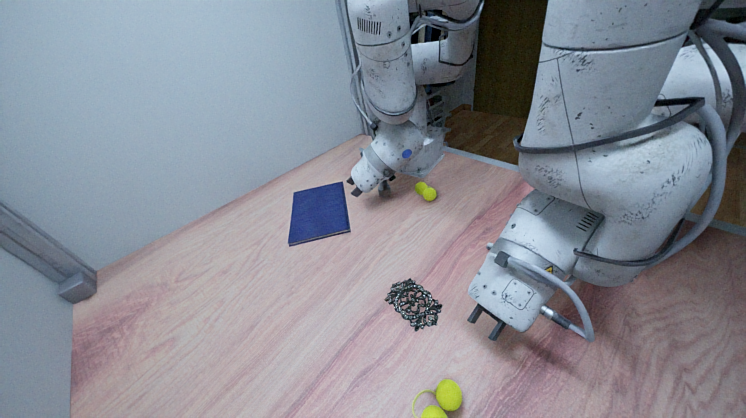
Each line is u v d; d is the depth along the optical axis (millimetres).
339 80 809
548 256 267
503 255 276
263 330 411
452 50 490
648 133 176
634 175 185
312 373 353
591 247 247
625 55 157
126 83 500
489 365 332
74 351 428
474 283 311
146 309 473
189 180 631
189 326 434
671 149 175
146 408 348
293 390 340
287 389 342
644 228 198
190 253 574
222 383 359
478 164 688
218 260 545
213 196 681
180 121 577
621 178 189
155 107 541
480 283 303
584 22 158
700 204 1656
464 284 424
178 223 648
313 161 831
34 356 365
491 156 2429
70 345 434
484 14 2652
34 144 451
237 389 350
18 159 446
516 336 353
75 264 516
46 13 413
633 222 199
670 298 364
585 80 174
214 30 561
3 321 358
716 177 191
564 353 330
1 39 394
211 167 653
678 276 386
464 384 320
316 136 826
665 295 368
